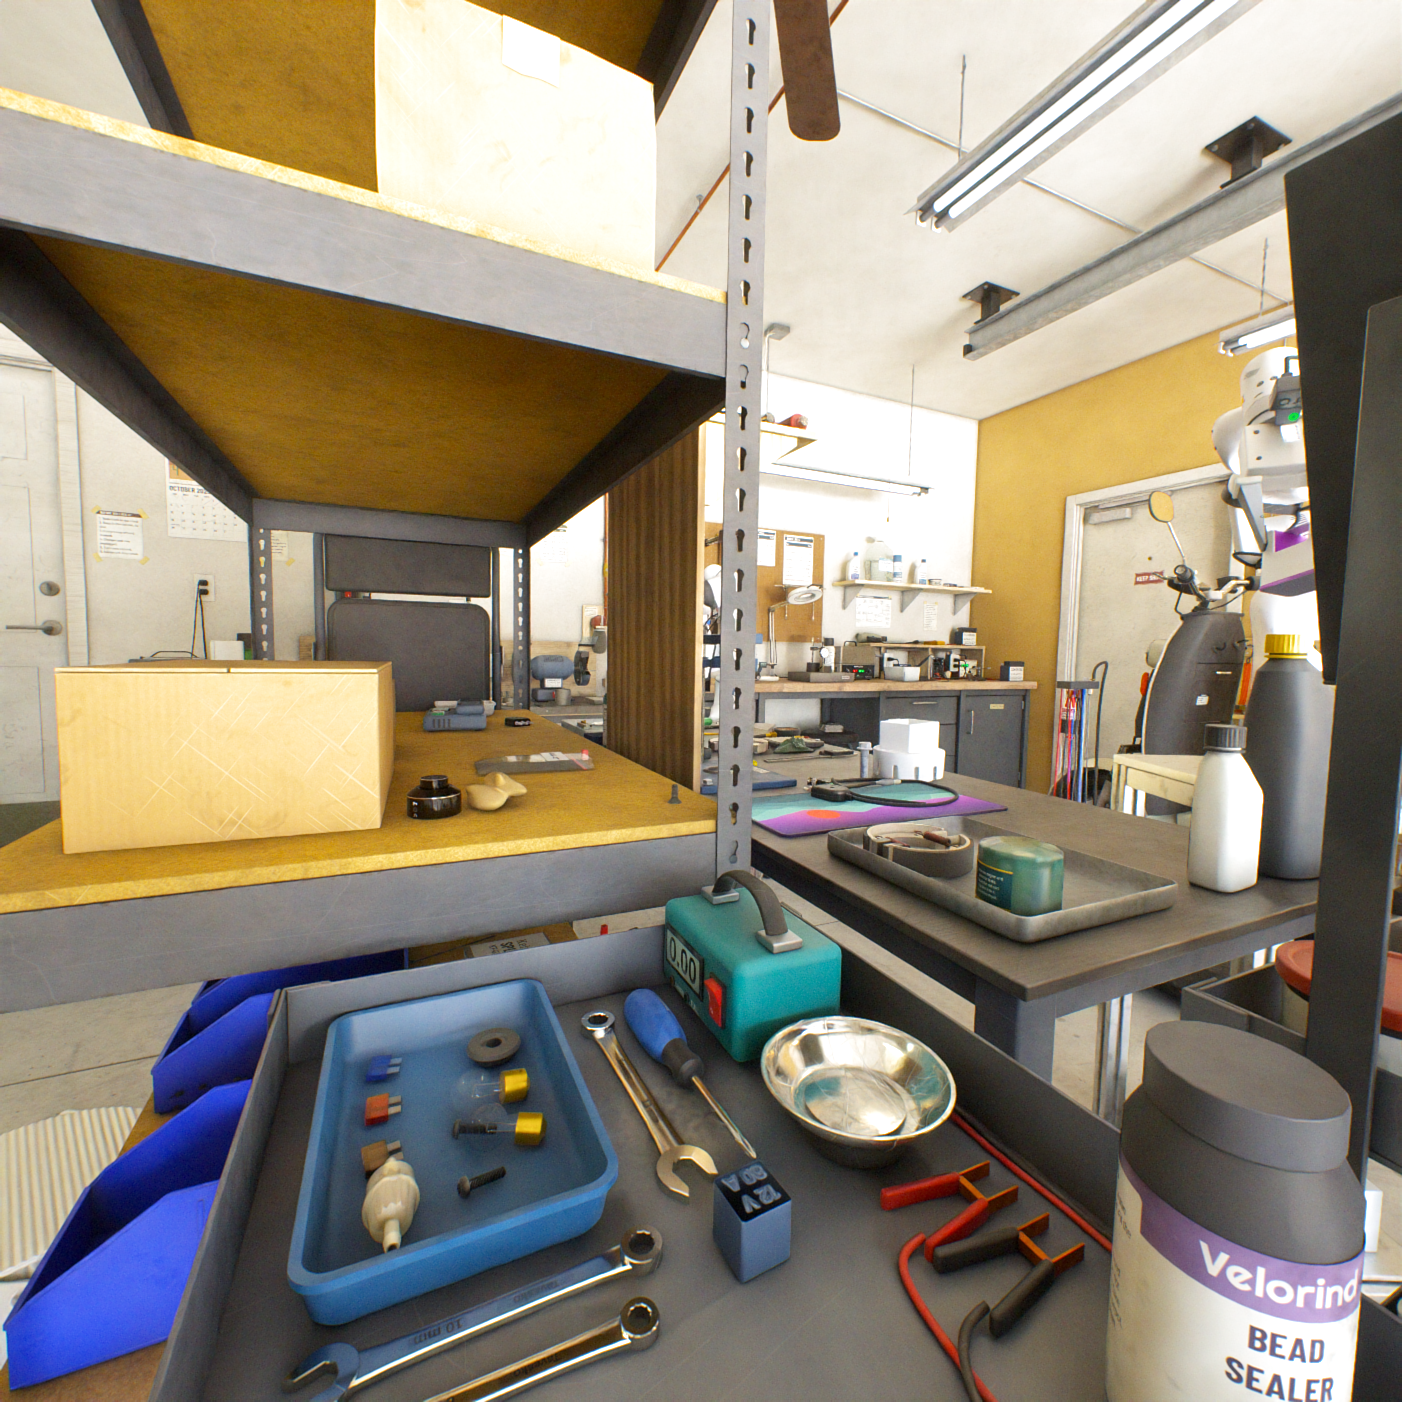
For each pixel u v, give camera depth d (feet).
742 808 2.129
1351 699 0.981
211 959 1.545
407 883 1.718
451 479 4.145
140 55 2.746
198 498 9.229
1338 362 1.155
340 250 1.555
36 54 6.186
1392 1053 1.018
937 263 9.239
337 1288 0.831
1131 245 8.077
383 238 1.591
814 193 7.873
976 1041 1.270
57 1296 1.620
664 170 7.539
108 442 8.783
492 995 1.541
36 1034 5.773
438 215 1.645
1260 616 3.476
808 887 2.287
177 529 9.153
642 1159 1.160
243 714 1.777
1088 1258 0.984
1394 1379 0.740
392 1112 1.234
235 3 2.524
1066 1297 0.923
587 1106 1.151
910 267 9.346
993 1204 1.056
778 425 3.220
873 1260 0.974
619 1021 1.588
